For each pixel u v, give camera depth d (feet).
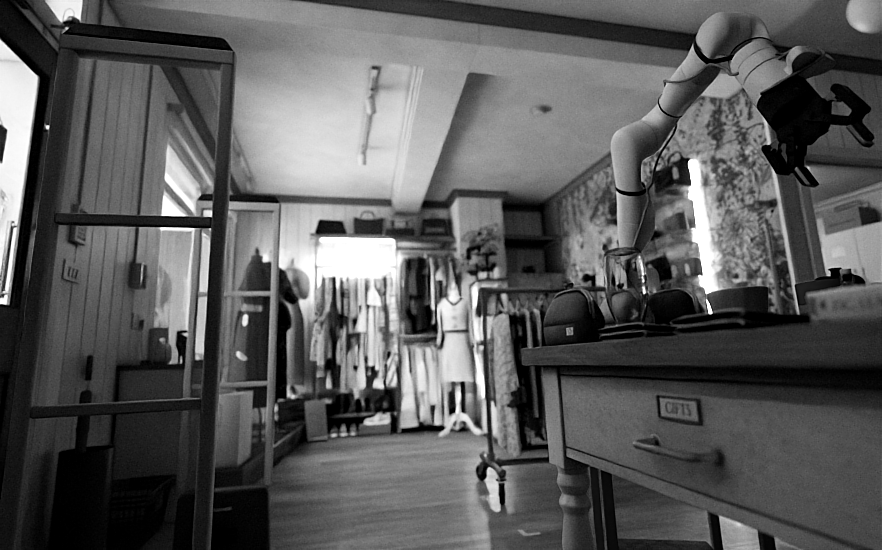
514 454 9.139
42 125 6.361
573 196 19.578
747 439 1.529
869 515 1.183
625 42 10.425
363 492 9.854
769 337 1.332
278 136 14.686
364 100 12.850
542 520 7.769
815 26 10.521
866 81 11.887
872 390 1.179
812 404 1.324
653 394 1.974
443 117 12.743
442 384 18.303
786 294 10.403
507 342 9.387
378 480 10.813
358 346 19.447
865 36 10.920
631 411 2.116
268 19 8.692
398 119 13.924
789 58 2.506
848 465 1.231
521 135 15.206
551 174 18.555
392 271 20.342
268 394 7.161
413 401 17.806
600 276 17.569
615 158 3.907
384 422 17.551
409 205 19.824
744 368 1.542
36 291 3.338
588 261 18.394
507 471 11.217
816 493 1.311
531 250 21.965
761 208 11.025
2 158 5.587
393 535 7.343
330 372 19.019
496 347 10.418
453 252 20.502
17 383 3.215
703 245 12.713
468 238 19.338
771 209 10.750
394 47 9.570
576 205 19.332
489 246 19.073
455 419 17.088
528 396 9.812
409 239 19.658
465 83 12.229
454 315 17.483
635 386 2.090
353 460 13.157
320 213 20.128
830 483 1.275
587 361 2.270
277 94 12.415
